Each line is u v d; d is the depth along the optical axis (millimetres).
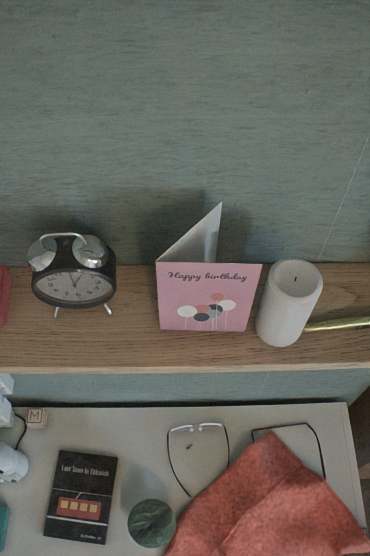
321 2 346
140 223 575
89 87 411
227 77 406
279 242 612
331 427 1102
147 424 1107
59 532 963
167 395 1108
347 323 586
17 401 1142
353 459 1061
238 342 586
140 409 1126
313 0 345
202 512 993
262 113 439
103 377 1004
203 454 1070
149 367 569
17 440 1082
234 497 991
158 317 605
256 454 1023
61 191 524
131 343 585
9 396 1110
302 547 950
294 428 1102
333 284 632
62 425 1103
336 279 636
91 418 1113
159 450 1075
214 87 414
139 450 1074
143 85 411
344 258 644
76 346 582
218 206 512
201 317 565
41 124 444
